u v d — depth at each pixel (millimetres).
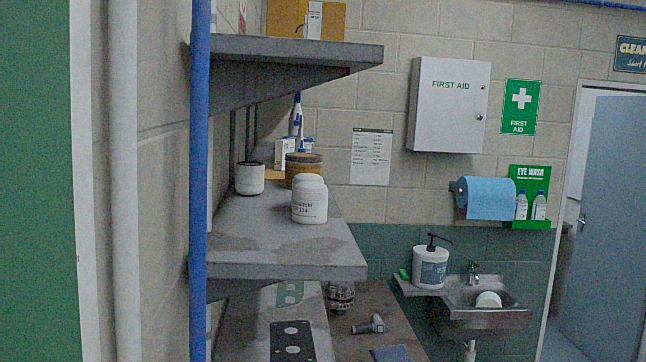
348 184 2374
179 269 624
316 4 768
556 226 2535
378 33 2254
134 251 346
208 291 714
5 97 160
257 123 2276
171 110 534
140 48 406
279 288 1242
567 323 3664
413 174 2398
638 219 2939
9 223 166
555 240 2547
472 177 2297
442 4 2258
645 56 2405
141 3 401
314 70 670
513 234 2514
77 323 228
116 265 342
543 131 2427
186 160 634
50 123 194
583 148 3798
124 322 350
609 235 3221
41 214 189
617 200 3156
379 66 2283
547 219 2447
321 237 742
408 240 2459
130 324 352
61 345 210
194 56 501
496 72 2345
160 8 463
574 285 3606
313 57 572
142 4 404
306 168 1095
